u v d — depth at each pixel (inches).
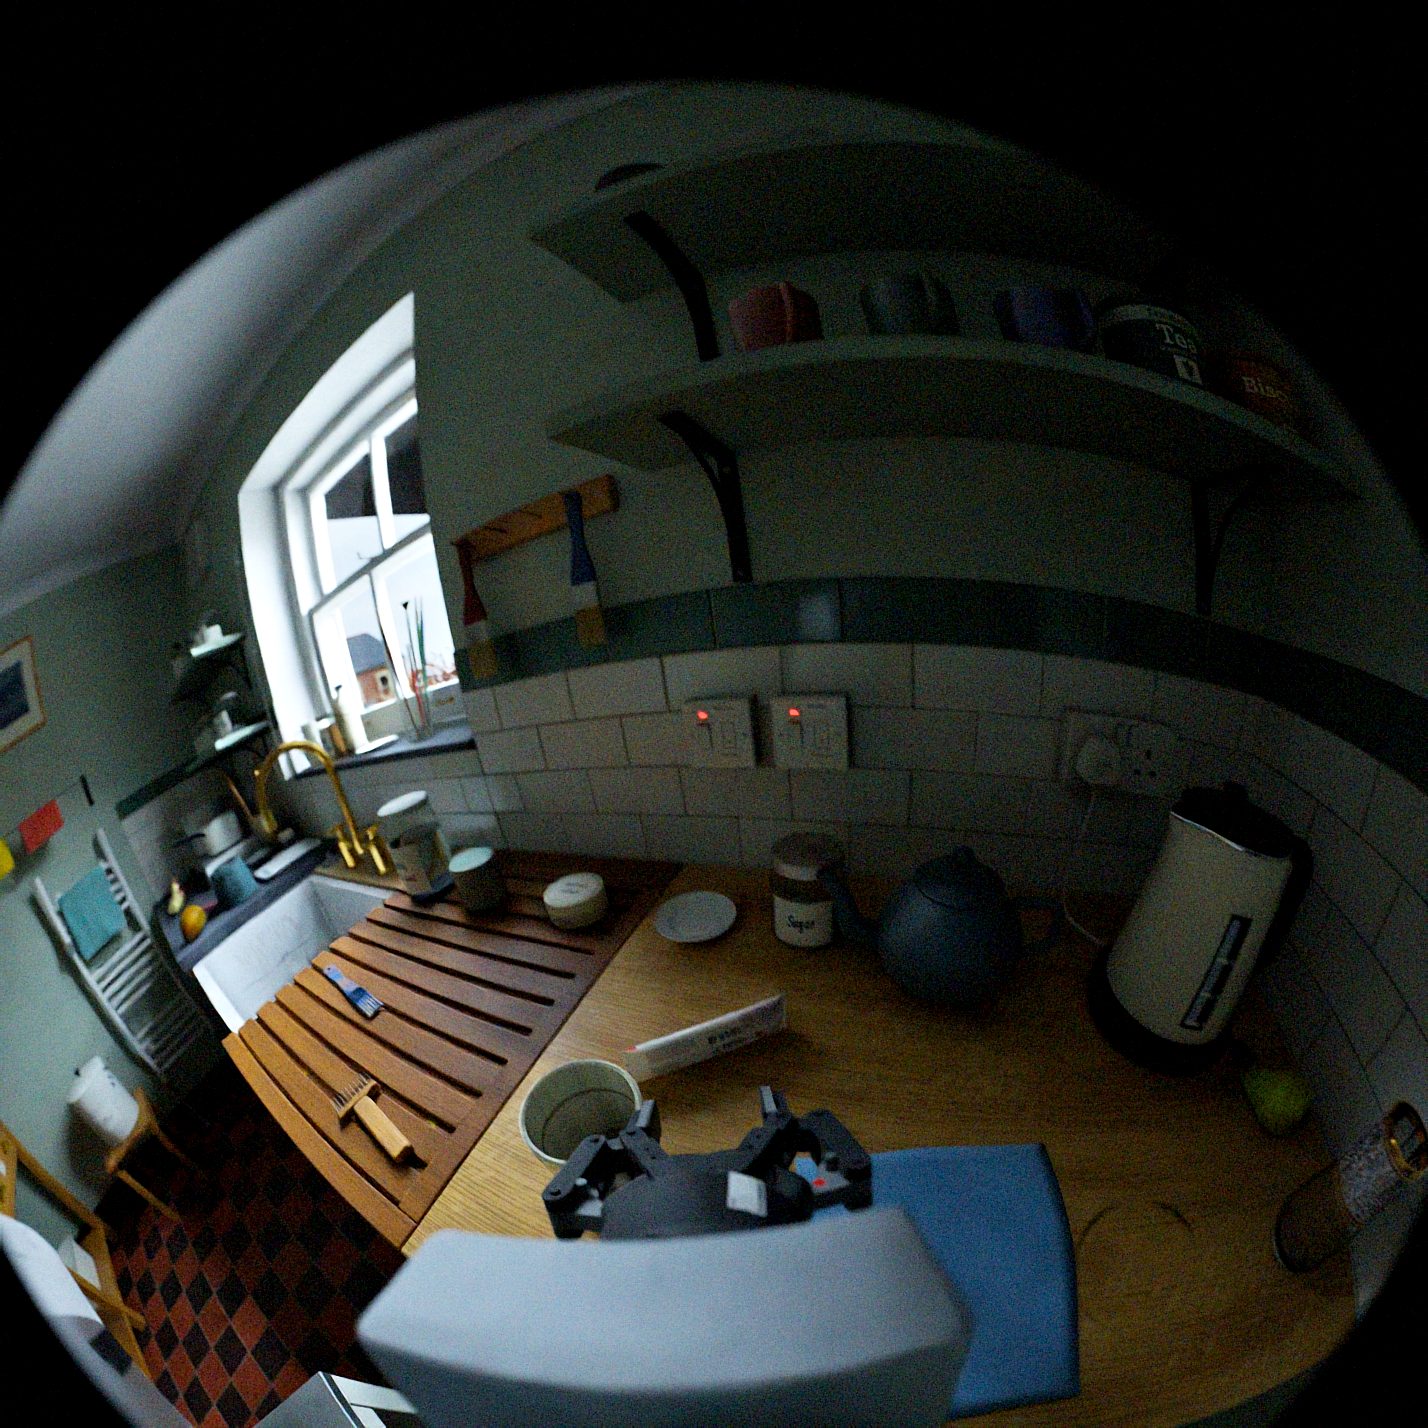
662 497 17.78
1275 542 6.45
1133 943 12.07
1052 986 15.50
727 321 11.58
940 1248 8.80
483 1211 11.12
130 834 36.32
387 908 29.27
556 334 13.22
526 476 18.67
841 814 23.13
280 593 34.27
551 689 25.12
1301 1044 7.54
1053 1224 8.22
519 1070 16.08
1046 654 15.48
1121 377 4.34
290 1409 4.06
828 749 20.28
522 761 28.61
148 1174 29.06
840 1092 13.85
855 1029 15.97
